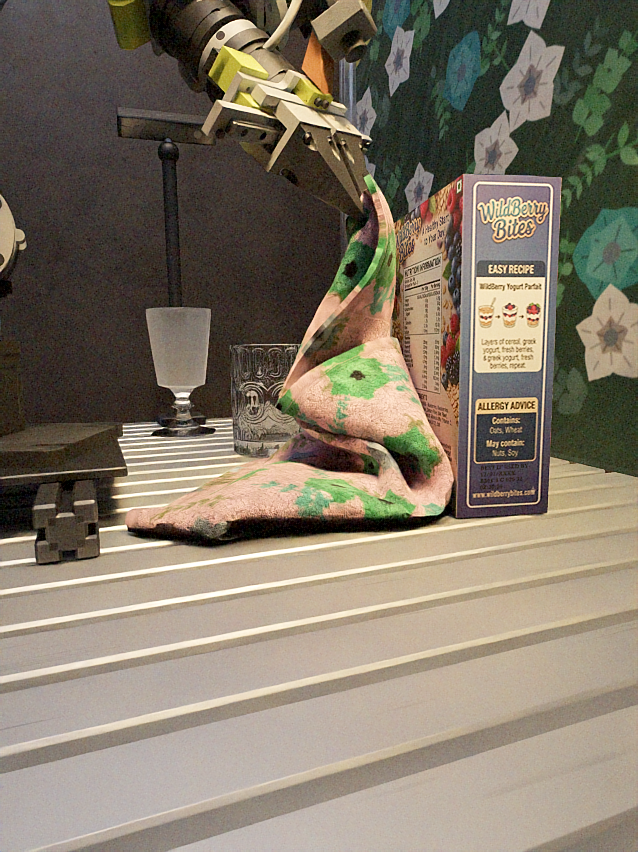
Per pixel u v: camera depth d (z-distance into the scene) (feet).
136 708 0.575
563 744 0.516
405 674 0.663
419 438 1.188
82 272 3.057
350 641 0.699
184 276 3.246
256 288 3.401
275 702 0.608
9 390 1.373
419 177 2.388
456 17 2.097
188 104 3.143
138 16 1.437
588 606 0.783
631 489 1.392
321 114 1.392
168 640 0.707
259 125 1.239
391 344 1.393
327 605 0.796
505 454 1.171
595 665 0.640
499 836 0.421
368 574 0.928
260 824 0.434
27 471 1.109
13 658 0.671
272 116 1.268
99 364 3.142
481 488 1.172
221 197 3.266
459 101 2.111
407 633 0.716
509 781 0.473
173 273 2.571
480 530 1.104
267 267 3.409
